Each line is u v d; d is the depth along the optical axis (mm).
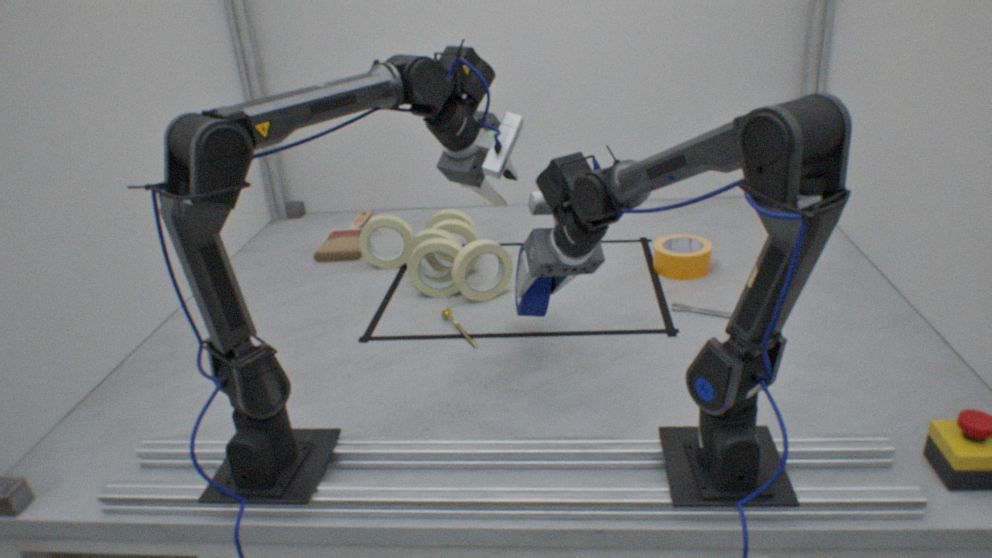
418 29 1626
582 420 969
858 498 759
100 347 1147
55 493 902
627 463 868
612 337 1165
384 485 833
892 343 1088
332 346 1203
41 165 1028
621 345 1141
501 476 877
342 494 823
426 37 1633
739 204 1689
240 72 1663
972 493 792
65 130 1079
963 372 1005
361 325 1264
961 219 1027
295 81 1702
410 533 815
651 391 1019
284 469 853
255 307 1361
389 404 1035
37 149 1020
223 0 1592
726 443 743
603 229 903
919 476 823
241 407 786
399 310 1308
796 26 1557
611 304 1271
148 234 1288
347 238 1601
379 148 1759
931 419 916
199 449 919
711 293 1283
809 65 1555
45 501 889
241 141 698
